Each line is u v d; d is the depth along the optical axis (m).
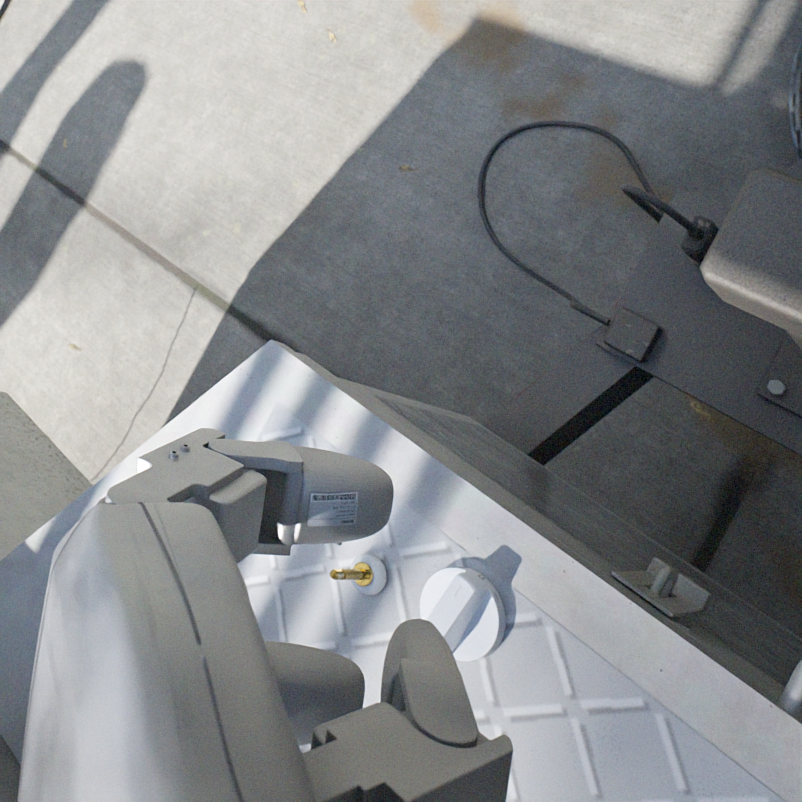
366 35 1.774
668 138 1.380
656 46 1.438
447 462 0.624
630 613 0.520
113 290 1.931
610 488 1.266
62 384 1.924
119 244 1.966
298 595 0.636
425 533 0.601
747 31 1.367
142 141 2.033
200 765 0.156
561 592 0.544
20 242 2.154
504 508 0.580
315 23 1.859
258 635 0.183
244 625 0.183
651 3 1.467
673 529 1.207
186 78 2.020
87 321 1.944
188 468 0.243
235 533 0.237
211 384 1.707
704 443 1.220
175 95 2.022
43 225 2.128
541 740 0.524
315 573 0.635
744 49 1.360
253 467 0.257
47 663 0.200
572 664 0.528
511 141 1.525
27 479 1.283
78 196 2.094
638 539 0.807
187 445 0.255
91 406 1.858
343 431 0.659
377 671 0.589
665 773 0.487
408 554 0.603
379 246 1.602
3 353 2.060
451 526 0.593
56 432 1.888
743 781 0.467
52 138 2.216
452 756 0.190
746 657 0.589
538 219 1.454
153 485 0.230
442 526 0.596
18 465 1.310
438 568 0.589
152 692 0.165
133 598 0.182
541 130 1.501
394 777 0.182
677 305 0.921
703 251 0.886
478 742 0.201
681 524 1.204
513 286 1.440
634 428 1.274
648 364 0.918
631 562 0.689
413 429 0.739
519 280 1.438
